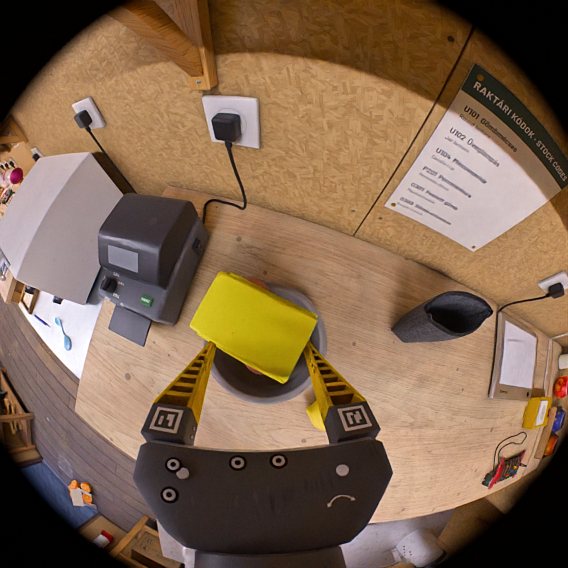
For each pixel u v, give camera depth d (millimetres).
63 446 795
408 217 310
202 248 367
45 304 430
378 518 234
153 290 293
